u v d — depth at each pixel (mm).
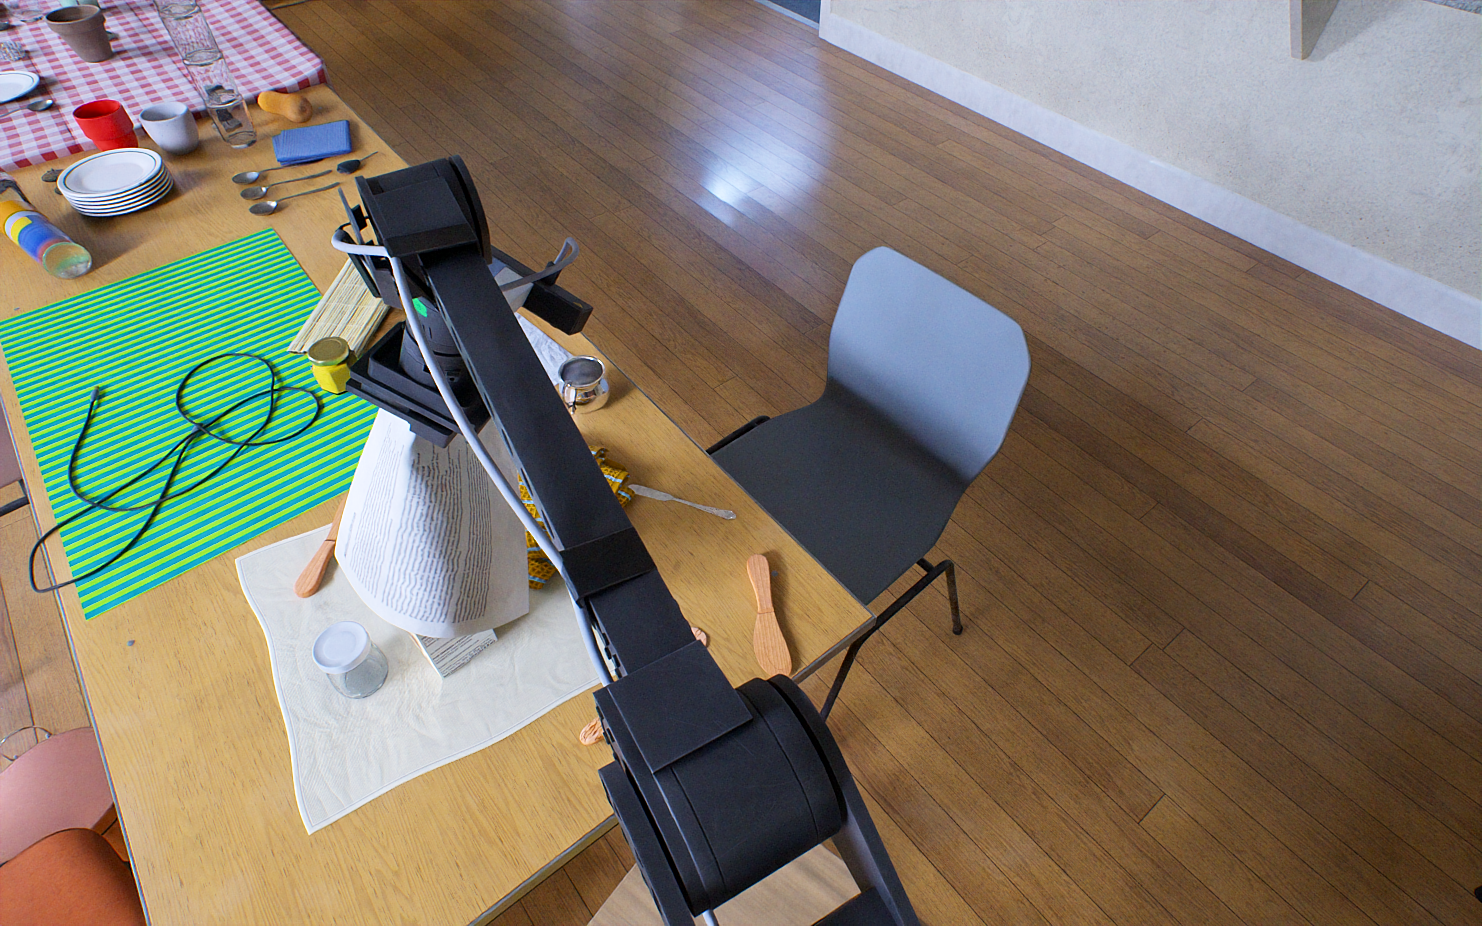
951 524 1947
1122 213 2817
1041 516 1961
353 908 765
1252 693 1661
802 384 2263
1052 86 3009
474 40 3798
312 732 876
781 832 300
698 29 3862
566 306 699
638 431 1168
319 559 1011
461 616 795
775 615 971
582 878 1439
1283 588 1824
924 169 3011
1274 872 1441
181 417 1189
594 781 843
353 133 1750
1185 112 2682
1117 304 2489
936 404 1413
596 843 1477
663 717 315
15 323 1332
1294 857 1457
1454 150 2194
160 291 1387
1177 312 2463
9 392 1227
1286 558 1877
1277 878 1435
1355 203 2426
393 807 826
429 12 4023
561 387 1173
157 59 1994
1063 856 1459
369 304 1349
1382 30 2193
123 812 824
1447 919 1396
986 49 3152
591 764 855
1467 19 2059
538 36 3822
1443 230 2293
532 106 3357
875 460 1509
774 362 2323
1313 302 2492
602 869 1448
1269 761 1570
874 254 1400
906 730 1615
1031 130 3148
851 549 1374
